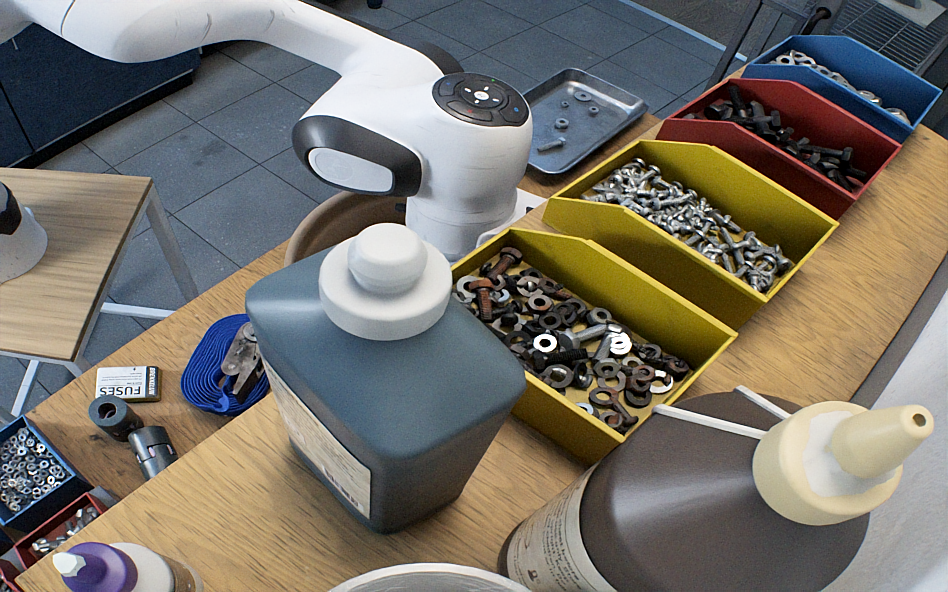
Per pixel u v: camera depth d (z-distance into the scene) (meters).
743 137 0.507
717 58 2.635
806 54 0.648
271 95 2.279
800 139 0.572
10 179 1.154
